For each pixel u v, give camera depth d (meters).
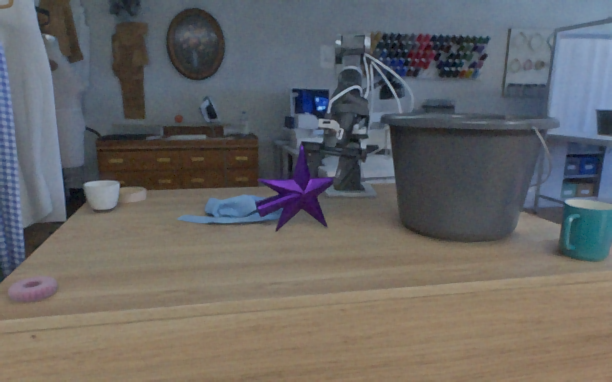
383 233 0.946
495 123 0.772
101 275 0.714
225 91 4.464
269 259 0.790
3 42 1.048
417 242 0.889
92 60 4.163
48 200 1.147
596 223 0.774
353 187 1.316
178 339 0.622
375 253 0.824
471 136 0.801
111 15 4.113
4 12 1.035
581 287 0.745
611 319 0.774
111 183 1.146
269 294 0.650
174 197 1.268
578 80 4.530
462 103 5.006
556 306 0.743
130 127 4.358
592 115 4.652
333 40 4.568
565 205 0.813
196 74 4.341
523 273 0.736
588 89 4.569
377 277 0.714
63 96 3.177
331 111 1.005
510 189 0.844
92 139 4.313
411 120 0.839
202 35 4.290
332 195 1.282
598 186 5.023
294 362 0.667
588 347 0.777
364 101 1.028
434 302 0.693
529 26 4.965
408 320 0.691
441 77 4.822
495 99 5.076
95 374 0.609
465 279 0.709
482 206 0.847
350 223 1.019
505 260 0.794
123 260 0.780
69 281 0.690
